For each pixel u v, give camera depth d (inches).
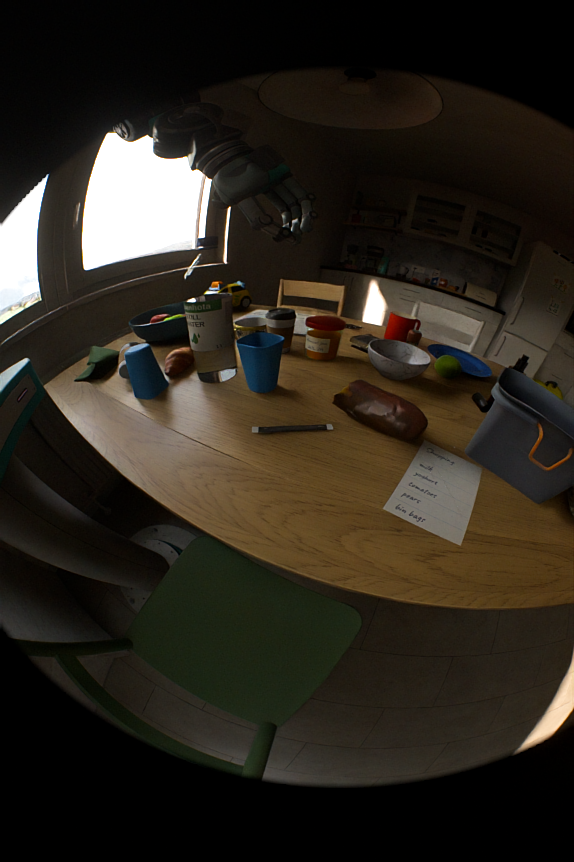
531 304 59.38
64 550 6.40
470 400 18.33
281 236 6.75
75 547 7.59
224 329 12.51
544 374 78.39
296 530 8.44
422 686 14.03
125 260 18.70
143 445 9.97
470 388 20.15
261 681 7.36
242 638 10.30
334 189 50.28
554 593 5.99
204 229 28.08
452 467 12.14
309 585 27.85
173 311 23.07
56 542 5.90
